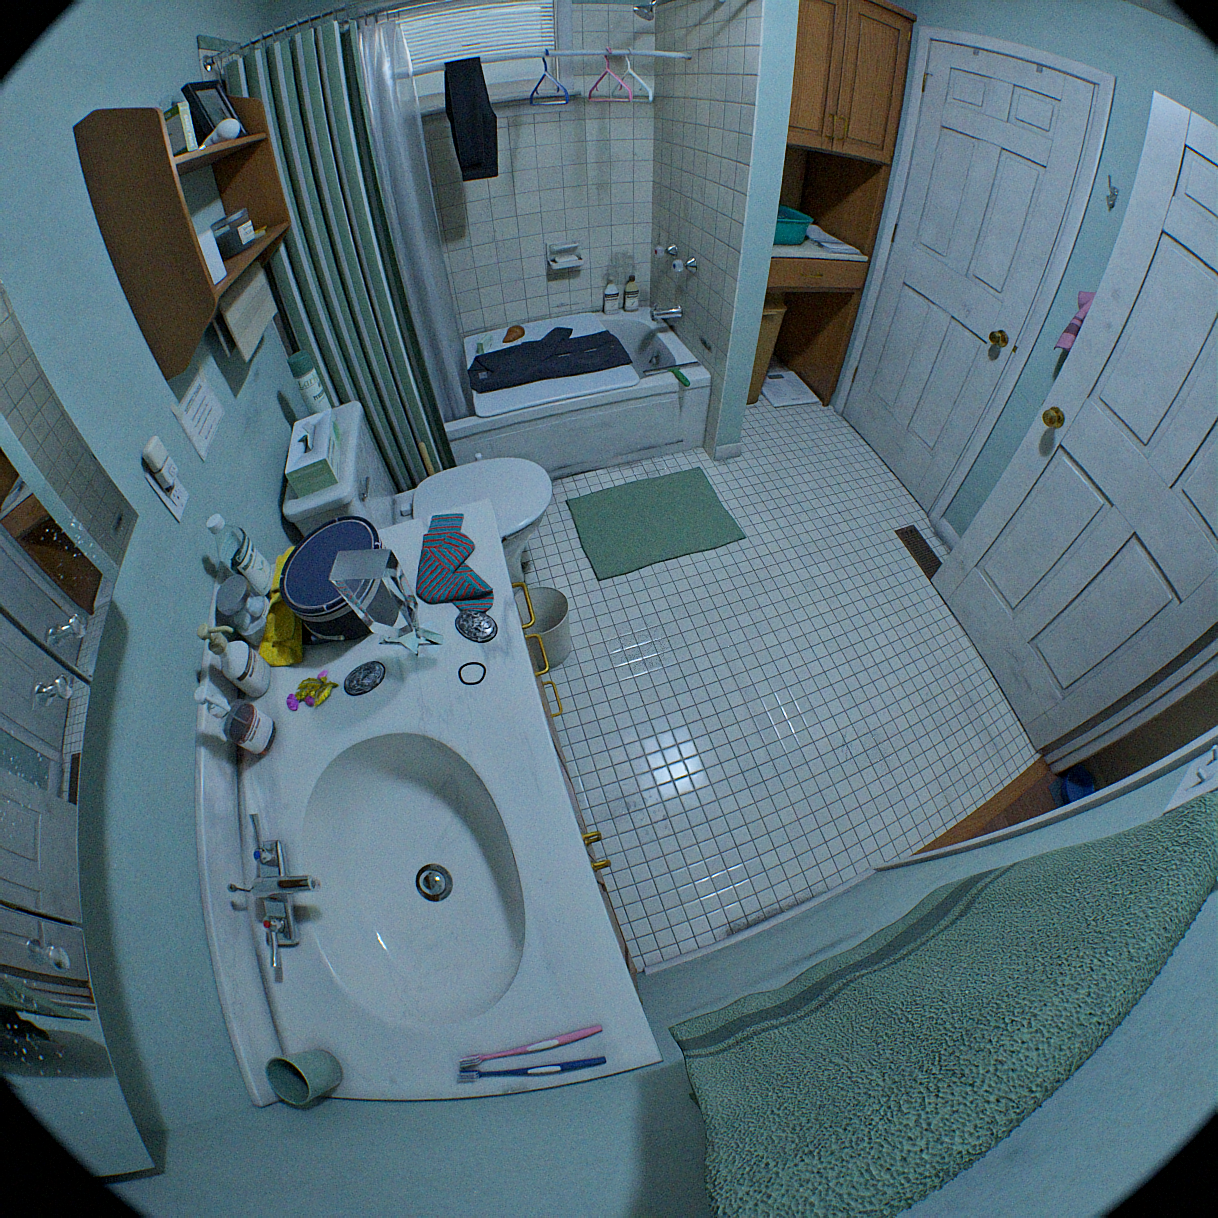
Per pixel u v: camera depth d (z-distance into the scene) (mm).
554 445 1999
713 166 1350
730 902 1214
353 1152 197
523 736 677
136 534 506
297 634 735
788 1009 300
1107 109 429
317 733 663
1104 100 415
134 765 397
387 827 702
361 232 999
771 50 838
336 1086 346
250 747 598
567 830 601
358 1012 427
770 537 1975
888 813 1335
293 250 949
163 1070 165
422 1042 415
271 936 439
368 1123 274
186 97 374
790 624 1744
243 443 912
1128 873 155
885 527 2015
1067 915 173
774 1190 77
